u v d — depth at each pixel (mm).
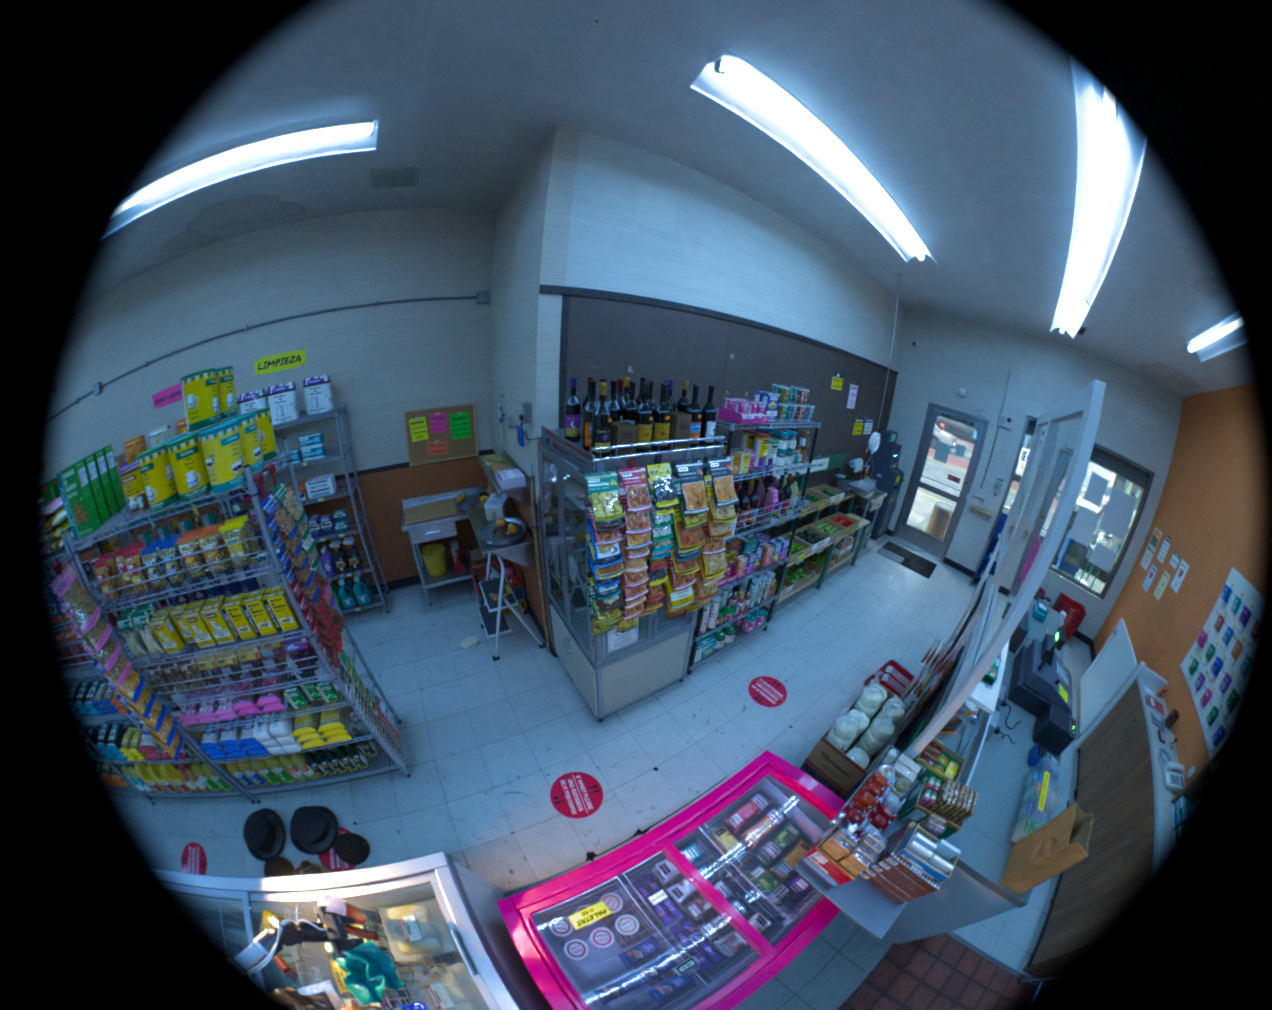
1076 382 2160
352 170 995
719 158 1447
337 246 1573
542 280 1517
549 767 1718
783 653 2726
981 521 3657
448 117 861
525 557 2325
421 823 1200
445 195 1725
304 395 1780
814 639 2878
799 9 292
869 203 1457
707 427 1672
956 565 4039
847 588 3613
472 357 2670
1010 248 1222
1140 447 1522
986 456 3466
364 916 353
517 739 1855
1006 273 1572
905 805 722
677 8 375
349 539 2315
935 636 2828
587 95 894
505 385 2336
